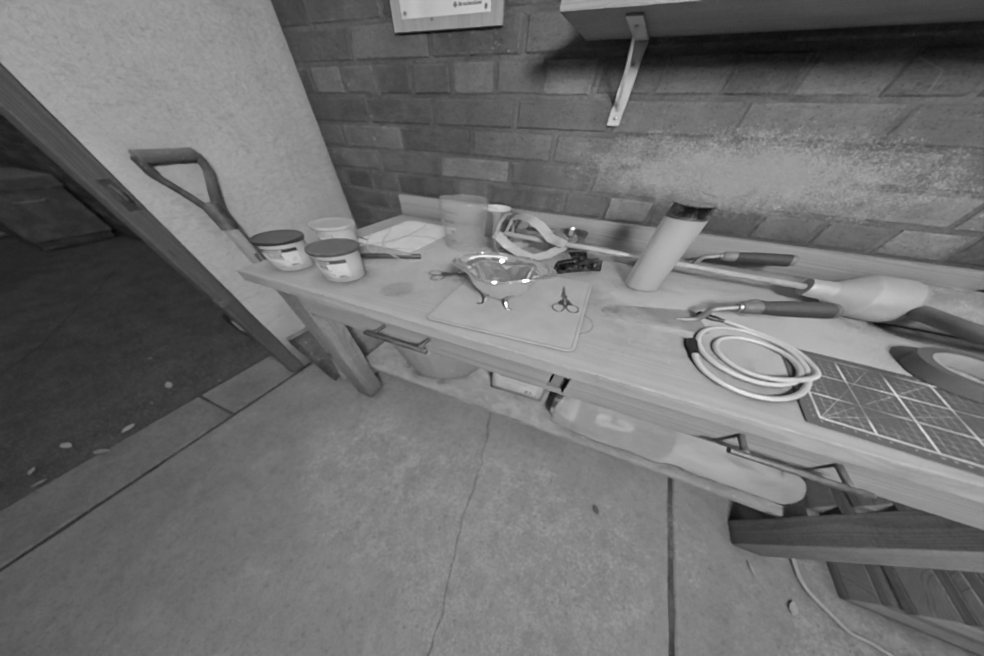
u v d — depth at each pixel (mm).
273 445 937
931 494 339
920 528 443
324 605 635
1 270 1869
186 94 621
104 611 618
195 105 639
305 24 681
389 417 1038
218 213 714
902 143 468
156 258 2083
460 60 618
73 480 831
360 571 685
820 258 601
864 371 389
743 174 575
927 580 555
